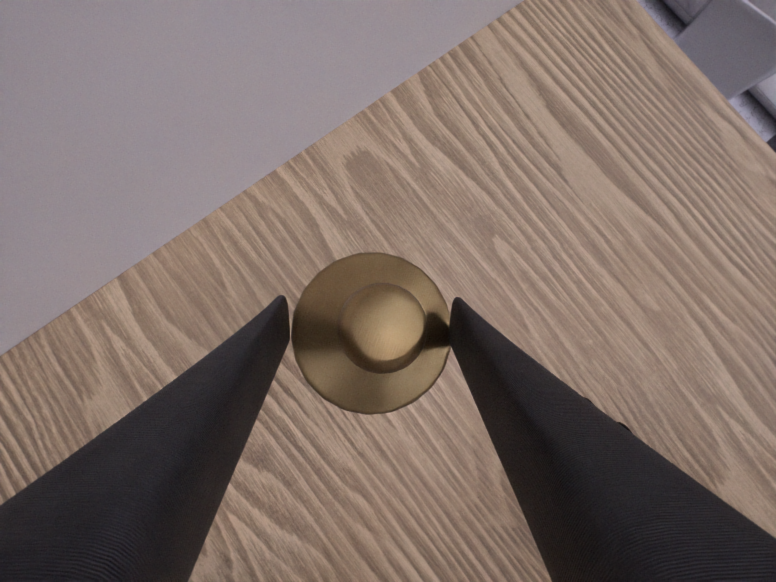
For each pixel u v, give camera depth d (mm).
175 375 424
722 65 952
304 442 419
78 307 431
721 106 491
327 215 454
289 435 420
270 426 420
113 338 428
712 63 964
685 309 453
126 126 280
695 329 450
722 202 473
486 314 445
